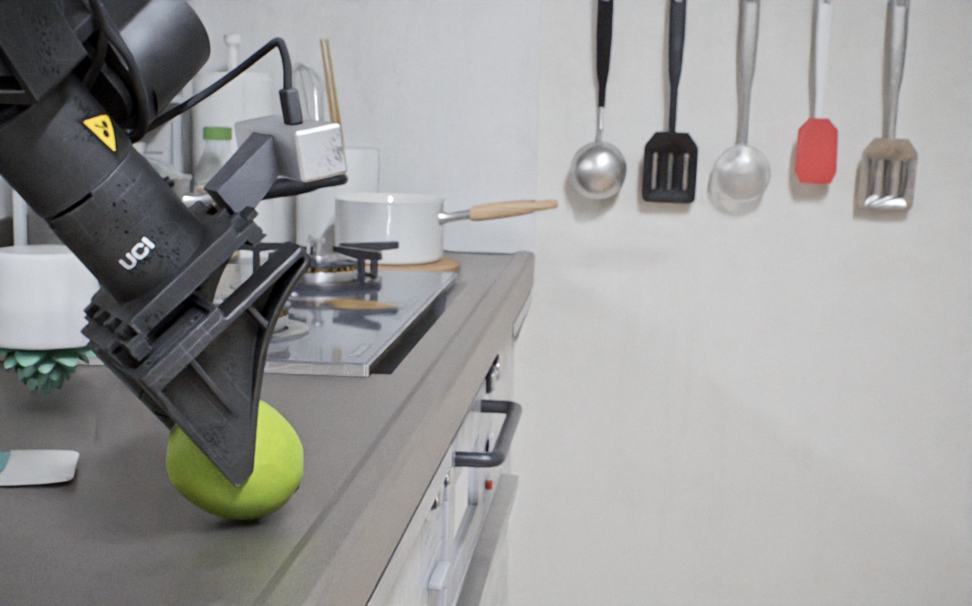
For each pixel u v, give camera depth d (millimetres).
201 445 724
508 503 1801
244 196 749
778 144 1992
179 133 2049
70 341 1048
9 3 636
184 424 711
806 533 2066
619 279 2039
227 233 721
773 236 2010
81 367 1181
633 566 2097
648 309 2041
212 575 696
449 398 1116
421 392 1094
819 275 2012
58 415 1013
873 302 2011
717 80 1987
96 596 664
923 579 2060
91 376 1147
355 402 1078
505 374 1940
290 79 747
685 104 1996
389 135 2036
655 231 2024
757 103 1986
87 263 719
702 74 1988
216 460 734
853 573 2068
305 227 1960
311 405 1064
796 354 2031
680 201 1987
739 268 2021
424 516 1015
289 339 1268
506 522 1753
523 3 1993
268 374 1172
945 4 1945
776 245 2012
